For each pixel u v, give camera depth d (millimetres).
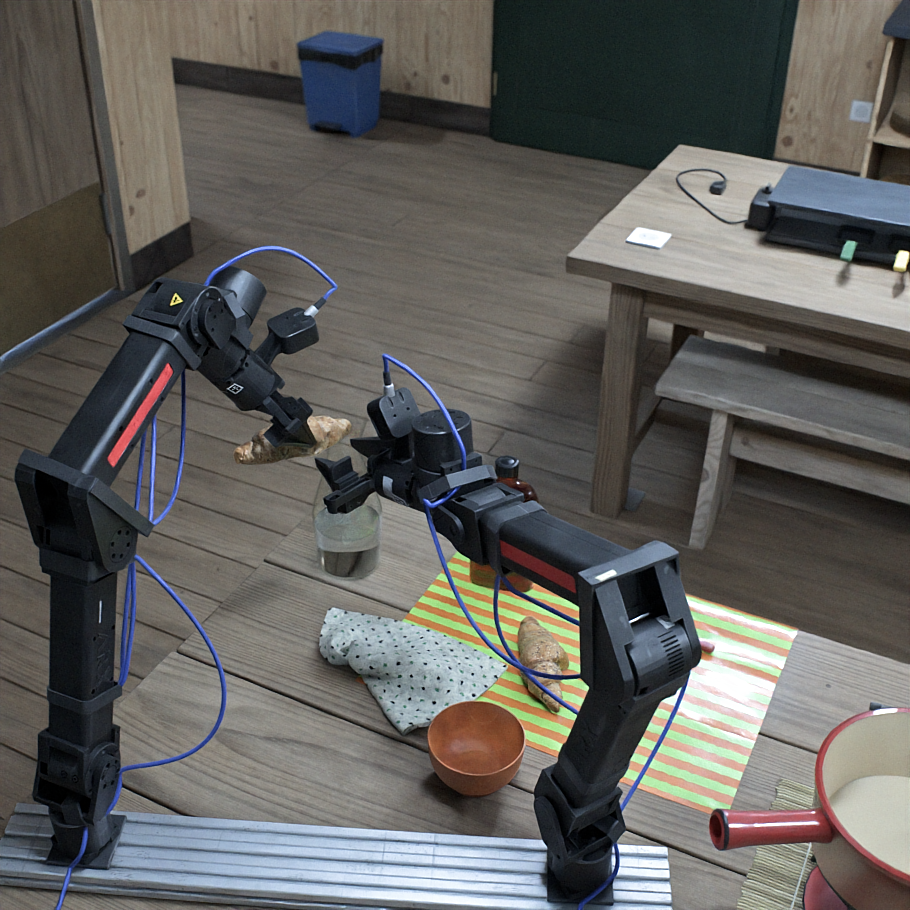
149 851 1247
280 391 3548
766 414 2646
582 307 4043
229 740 1421
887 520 3048
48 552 1110
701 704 1480
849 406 2665
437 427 1180
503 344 3814
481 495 1160
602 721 1033
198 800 1344
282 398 1311
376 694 1473
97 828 1214
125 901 1229
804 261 2610
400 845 1261
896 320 2378
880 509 3088
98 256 3956
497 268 4296
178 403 3483
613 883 1224
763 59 4697
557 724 1449
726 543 2960
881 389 2731
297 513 3040
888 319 2382
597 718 1040
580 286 4181
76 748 1166
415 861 1244
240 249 4409
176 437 3329
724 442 2793
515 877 1229
